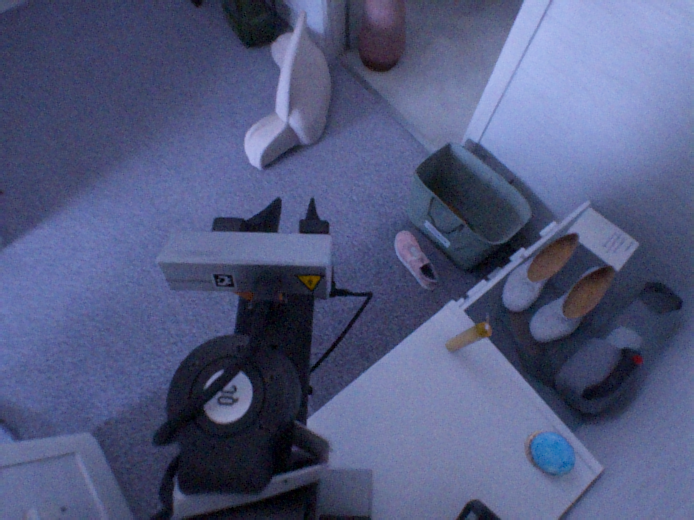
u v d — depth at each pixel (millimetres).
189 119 1777
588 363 740
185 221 1581
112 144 1722
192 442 166
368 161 1698
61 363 1367
